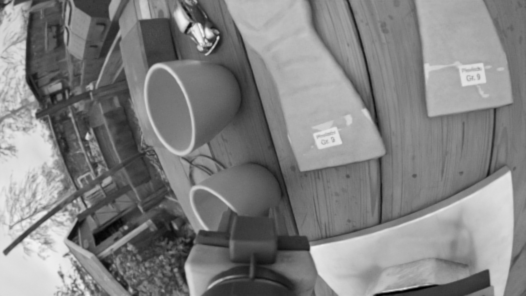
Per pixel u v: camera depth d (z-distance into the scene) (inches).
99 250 121.06
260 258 4.84
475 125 4.93
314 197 11.00
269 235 5.08
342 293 12.10
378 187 8.59
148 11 13.02
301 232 12.81
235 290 3.54
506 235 3.83
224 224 7.46
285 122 9.50
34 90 184.58
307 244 5.96
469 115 5.01
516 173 3.74
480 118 4.70
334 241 10.63
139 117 14.26
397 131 7.19
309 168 9.45
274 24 7.51
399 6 5.22
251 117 11.36
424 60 5.24
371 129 6.94
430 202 7.11
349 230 10.45
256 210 9.33
